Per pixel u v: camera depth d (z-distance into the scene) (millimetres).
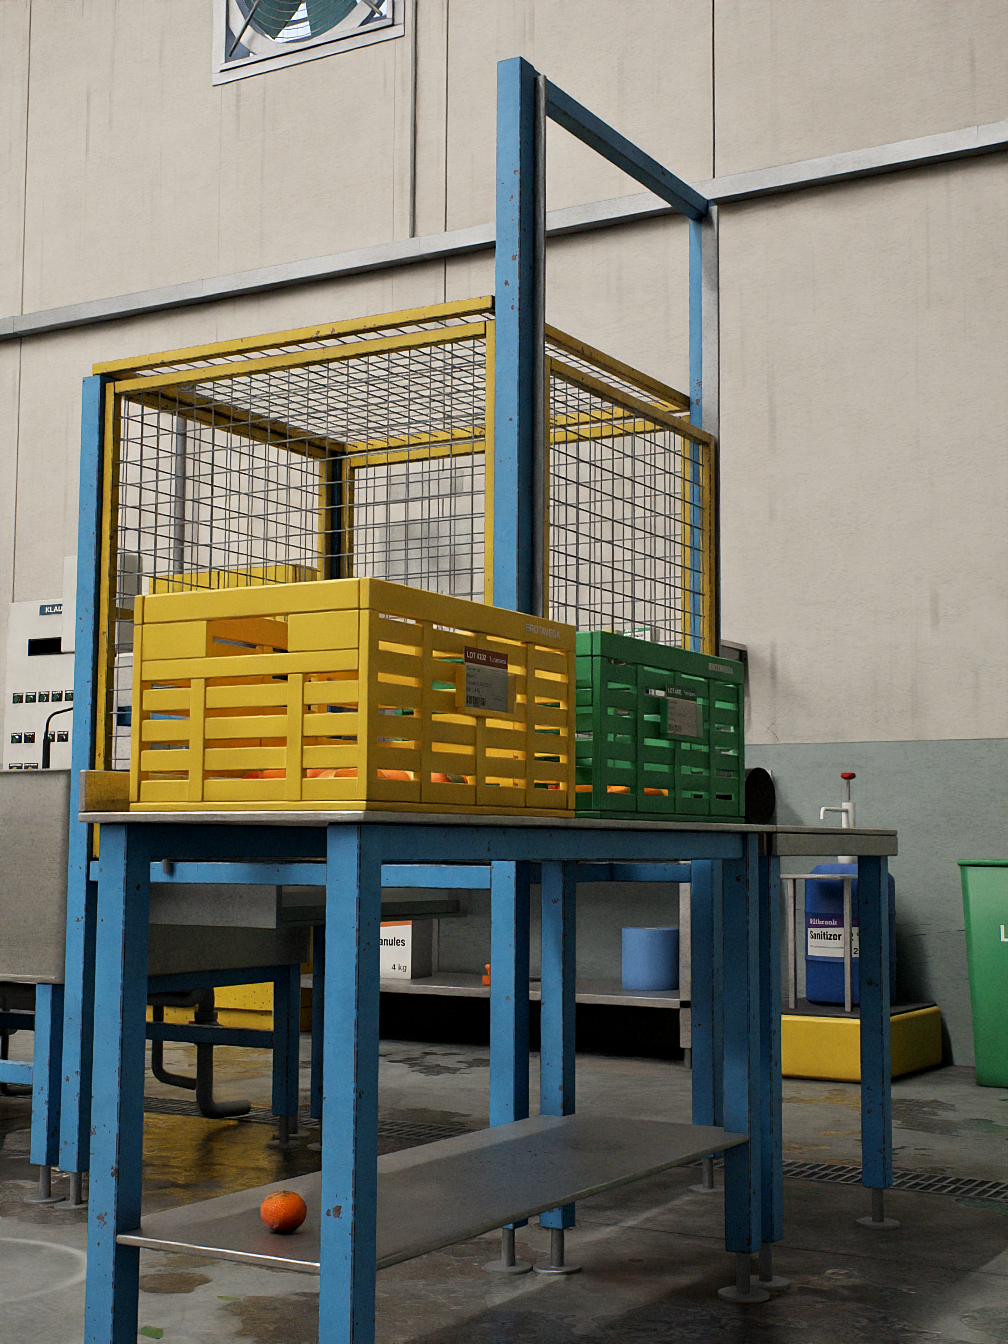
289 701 2037
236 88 7735
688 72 6625
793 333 6325
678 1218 3385
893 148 6115
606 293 6722
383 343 3246
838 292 6252
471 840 2142
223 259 7691
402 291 7199
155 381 3518
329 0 7592
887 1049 3366
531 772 2303
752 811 3161
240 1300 2749
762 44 6482
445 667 2136
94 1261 2068
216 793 2081
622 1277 2920
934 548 6001
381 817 1938
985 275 5992
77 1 8267
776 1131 2889
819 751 6145
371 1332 1913
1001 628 5865
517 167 3117
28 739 7608
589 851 2398
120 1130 2070
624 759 2529
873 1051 3353
